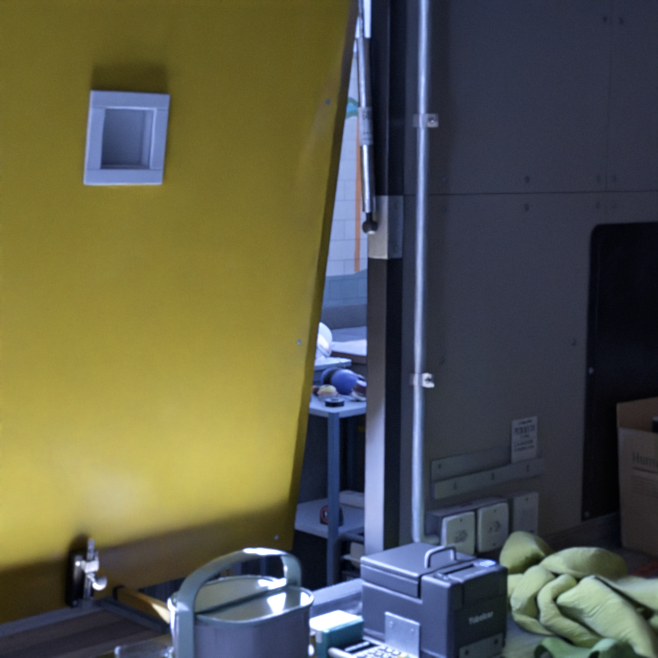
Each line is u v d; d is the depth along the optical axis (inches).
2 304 72.06
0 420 73.92
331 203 88.77
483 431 93.17
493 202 91.59
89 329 76.37
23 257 72.18
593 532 103.09
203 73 77.09
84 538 80.16
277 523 91.28
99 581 78.51
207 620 58.01
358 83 83.80
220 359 83.79
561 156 96.28
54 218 72.85
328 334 183.82
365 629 83.25
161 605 79.23
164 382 81.18
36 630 187.41
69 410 76.92
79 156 72.90
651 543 101.76
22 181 70.92
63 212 73.14
